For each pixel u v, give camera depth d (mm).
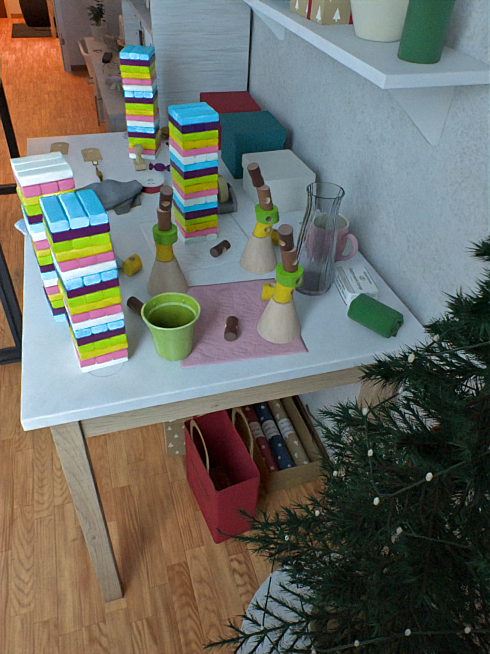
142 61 1295
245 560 1363
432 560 470
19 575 1311
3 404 1725
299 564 671
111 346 817
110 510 1454
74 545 1375
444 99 814
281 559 669
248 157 1280
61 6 4286
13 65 4664
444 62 733
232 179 1388
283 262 830
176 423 1497
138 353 870
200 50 1592
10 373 1831
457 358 405
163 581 1314
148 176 1325
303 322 949
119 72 3061
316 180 1344
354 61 740
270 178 1195
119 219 1204
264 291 971
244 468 1377
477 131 777
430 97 805
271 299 887
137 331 912
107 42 3403
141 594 1288
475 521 423
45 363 844
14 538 1382
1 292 1449
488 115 752
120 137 1576
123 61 1298
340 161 1203
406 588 484
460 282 868
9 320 1515
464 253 847
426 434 445
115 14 4431
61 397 791
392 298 1016
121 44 3560
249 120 1377
